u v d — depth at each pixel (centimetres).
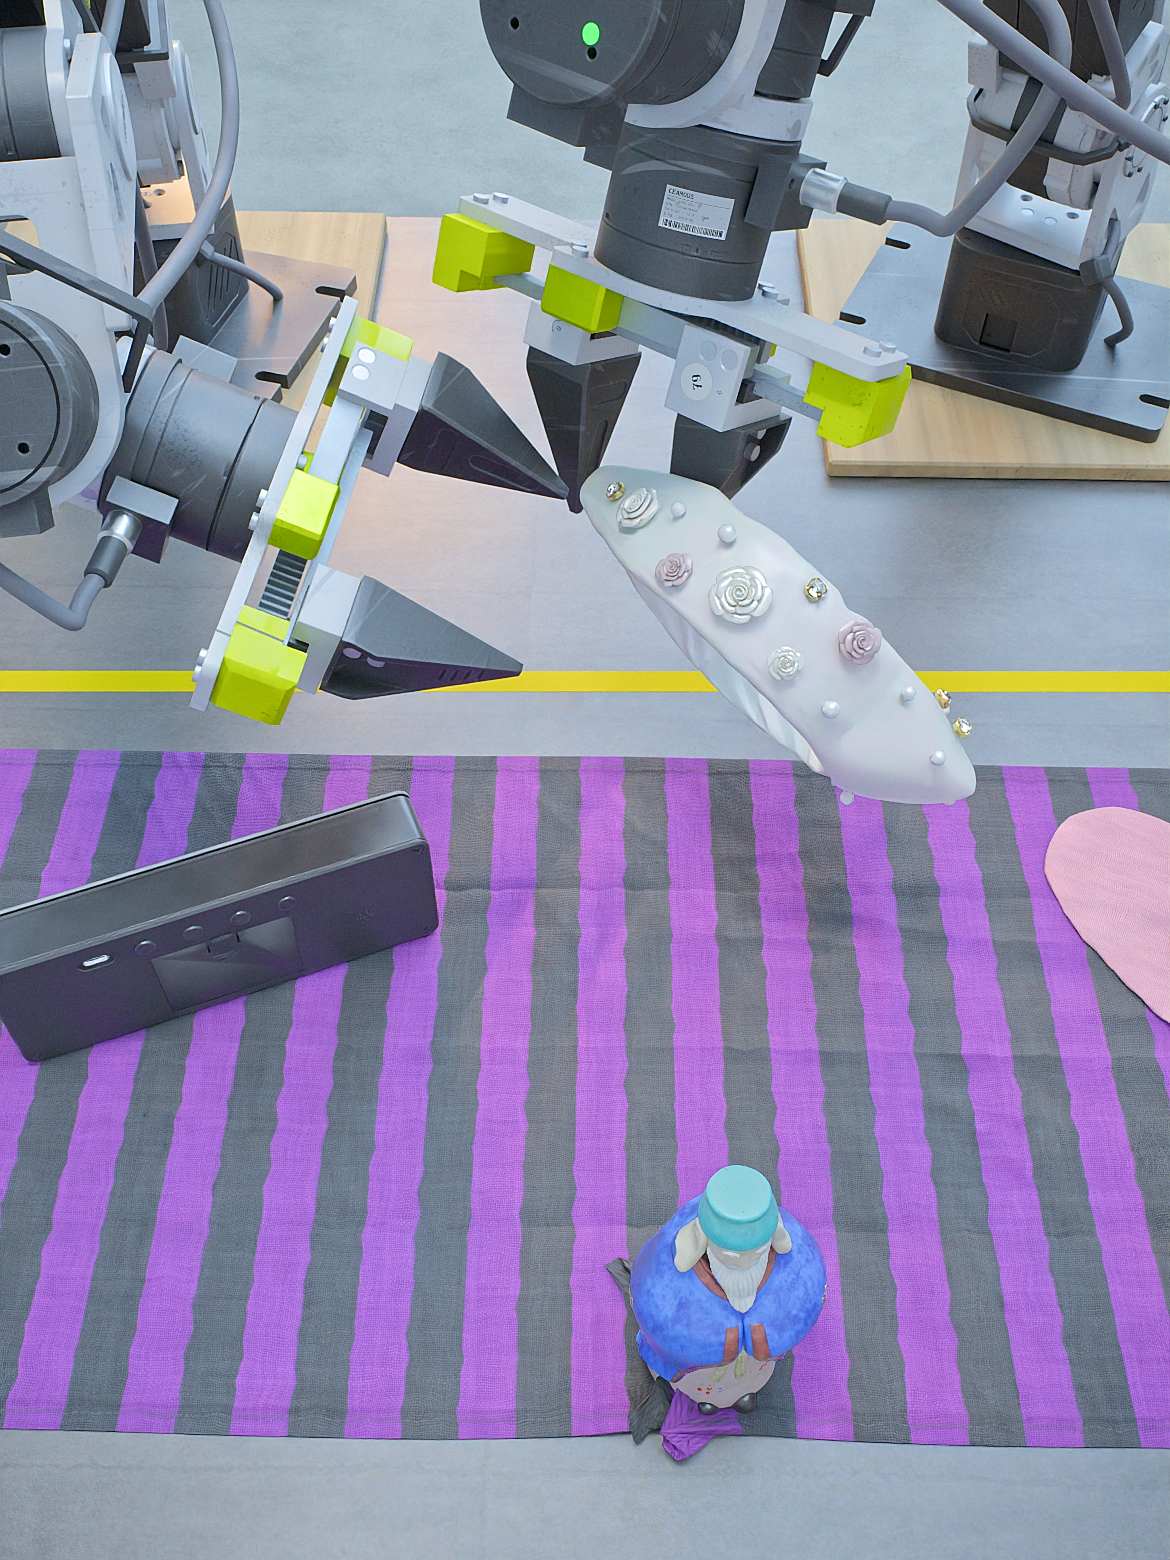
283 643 47.6
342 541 73.3
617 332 50.4
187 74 71.0
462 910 59.9
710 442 49.3
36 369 39.7
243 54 287.0
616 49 37.6
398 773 64.2
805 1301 43.1
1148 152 41.8
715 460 49.6
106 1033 55.7
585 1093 55.0
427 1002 57.3
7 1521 46.1
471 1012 57.0
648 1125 54.2
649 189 45.5
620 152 46.3
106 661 68.3
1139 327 81.2
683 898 60.2
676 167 44.8
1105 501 75.4
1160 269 86.2
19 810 62.9
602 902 60.1
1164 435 77.0
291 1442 47.6
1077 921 59.4
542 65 38.9
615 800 63.4
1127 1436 47.7
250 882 53.1
